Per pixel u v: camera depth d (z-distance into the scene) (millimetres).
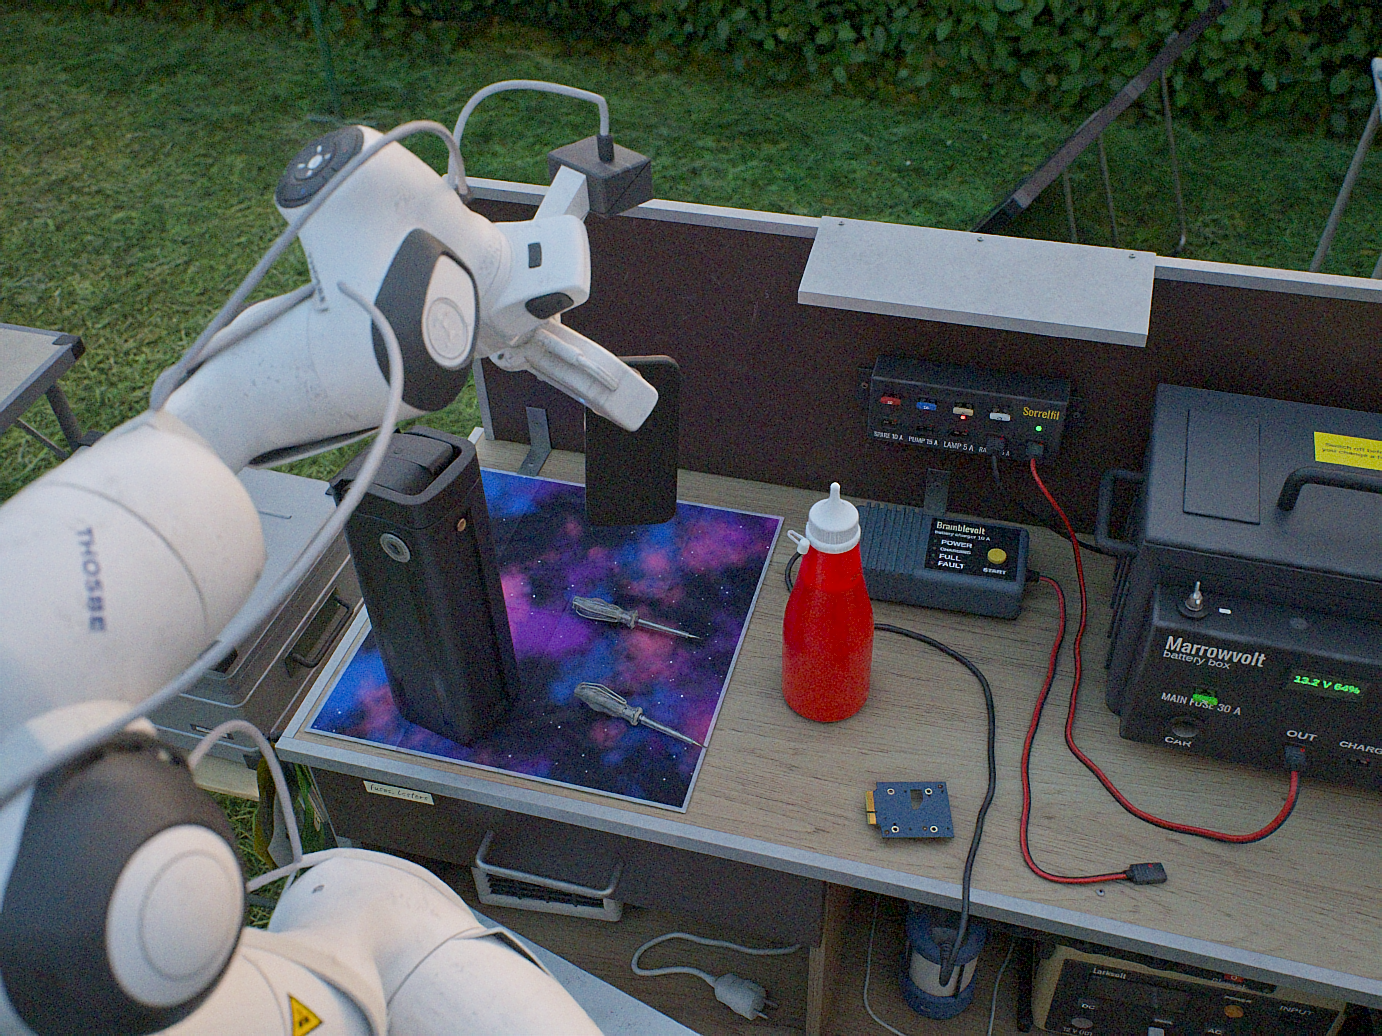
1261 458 1153
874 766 1215
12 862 513
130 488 613
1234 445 1162
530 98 3755
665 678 1295
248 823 2072
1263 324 1206
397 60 3902
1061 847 1148
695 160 3566
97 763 543
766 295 1329
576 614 1360
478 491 1094
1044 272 1198
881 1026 1494
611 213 951
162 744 574
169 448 645
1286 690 1092
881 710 1261
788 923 1239
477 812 1256
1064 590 1368
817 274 1219
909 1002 1496
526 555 1425
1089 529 1420
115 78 4010
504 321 908
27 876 509
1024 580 1313
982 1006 1507
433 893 865
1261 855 1138
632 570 1404
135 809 531
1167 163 3462
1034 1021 1469
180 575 610
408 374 798
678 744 1237
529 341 972
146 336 3027
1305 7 3262
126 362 2967
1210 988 1337
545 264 903
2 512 599
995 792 1191
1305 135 3455
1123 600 1199
